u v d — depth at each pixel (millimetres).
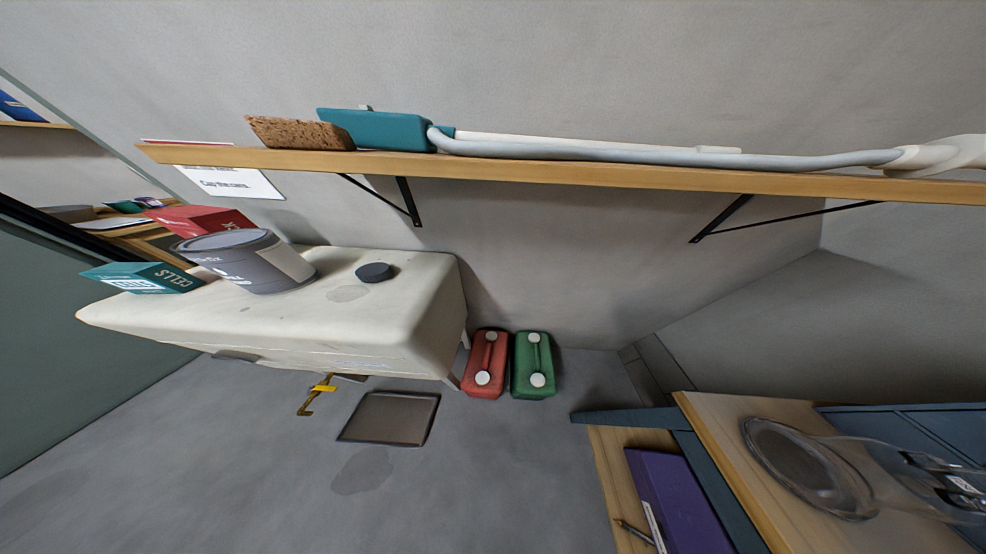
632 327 895
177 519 604
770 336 530
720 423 310
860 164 184
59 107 331
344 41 250
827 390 431
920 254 350
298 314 316
